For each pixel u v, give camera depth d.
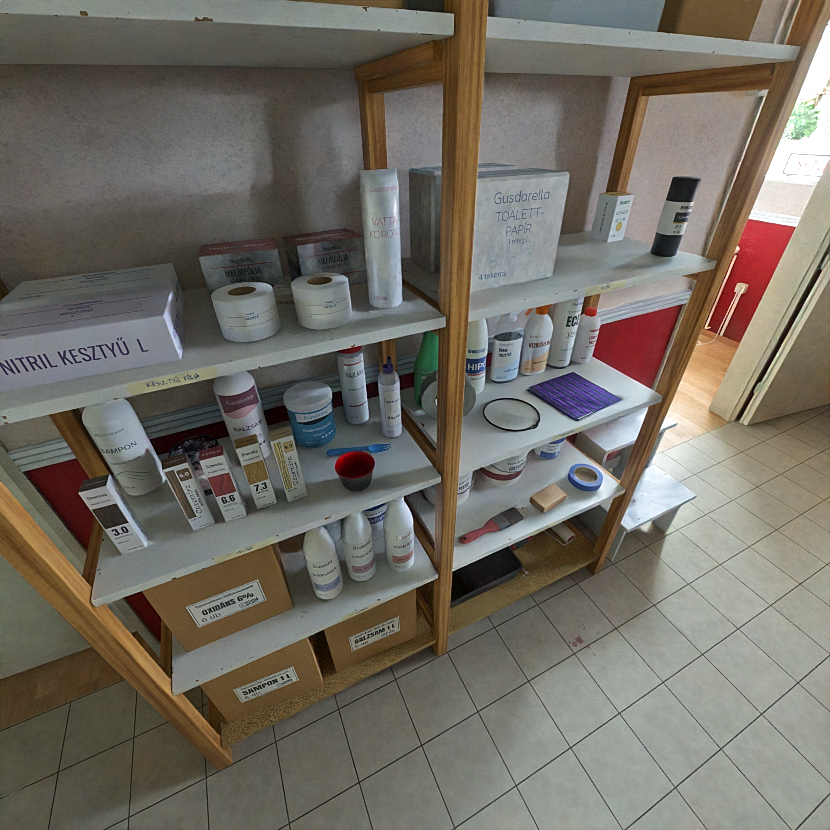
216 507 0.855
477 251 0.742
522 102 0.954
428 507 1.337
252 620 1.018
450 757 1.198
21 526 0.572
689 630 1.482
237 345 0.621
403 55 0.580
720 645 1.436
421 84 0.600
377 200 0.627
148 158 0.723
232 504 0.803
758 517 1.892
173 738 1.246
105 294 0.643
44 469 0.921
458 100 0.522
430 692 1.338
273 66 0.705
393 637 1.307
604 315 1.461
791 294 2.044
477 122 0.546
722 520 1.883
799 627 1.479
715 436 2.378
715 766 1.165
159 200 0.761
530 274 0.821
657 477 1.772
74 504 0.994
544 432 1.040
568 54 0.645
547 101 0.978
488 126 0.950
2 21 0.363
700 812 1.087
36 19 0.362
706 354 3.198
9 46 0.468
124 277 0.691
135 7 0.370
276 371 1.042
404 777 1.163
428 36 0.490
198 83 0.700
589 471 1.441
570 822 1.079
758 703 1.289
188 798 1.131
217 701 1.092
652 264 0.924
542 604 1.575
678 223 0.927
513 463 1.339
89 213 0.728
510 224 0.742
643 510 1.625
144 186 0.741
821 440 2.330
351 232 0.828
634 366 1.726
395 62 0.605
